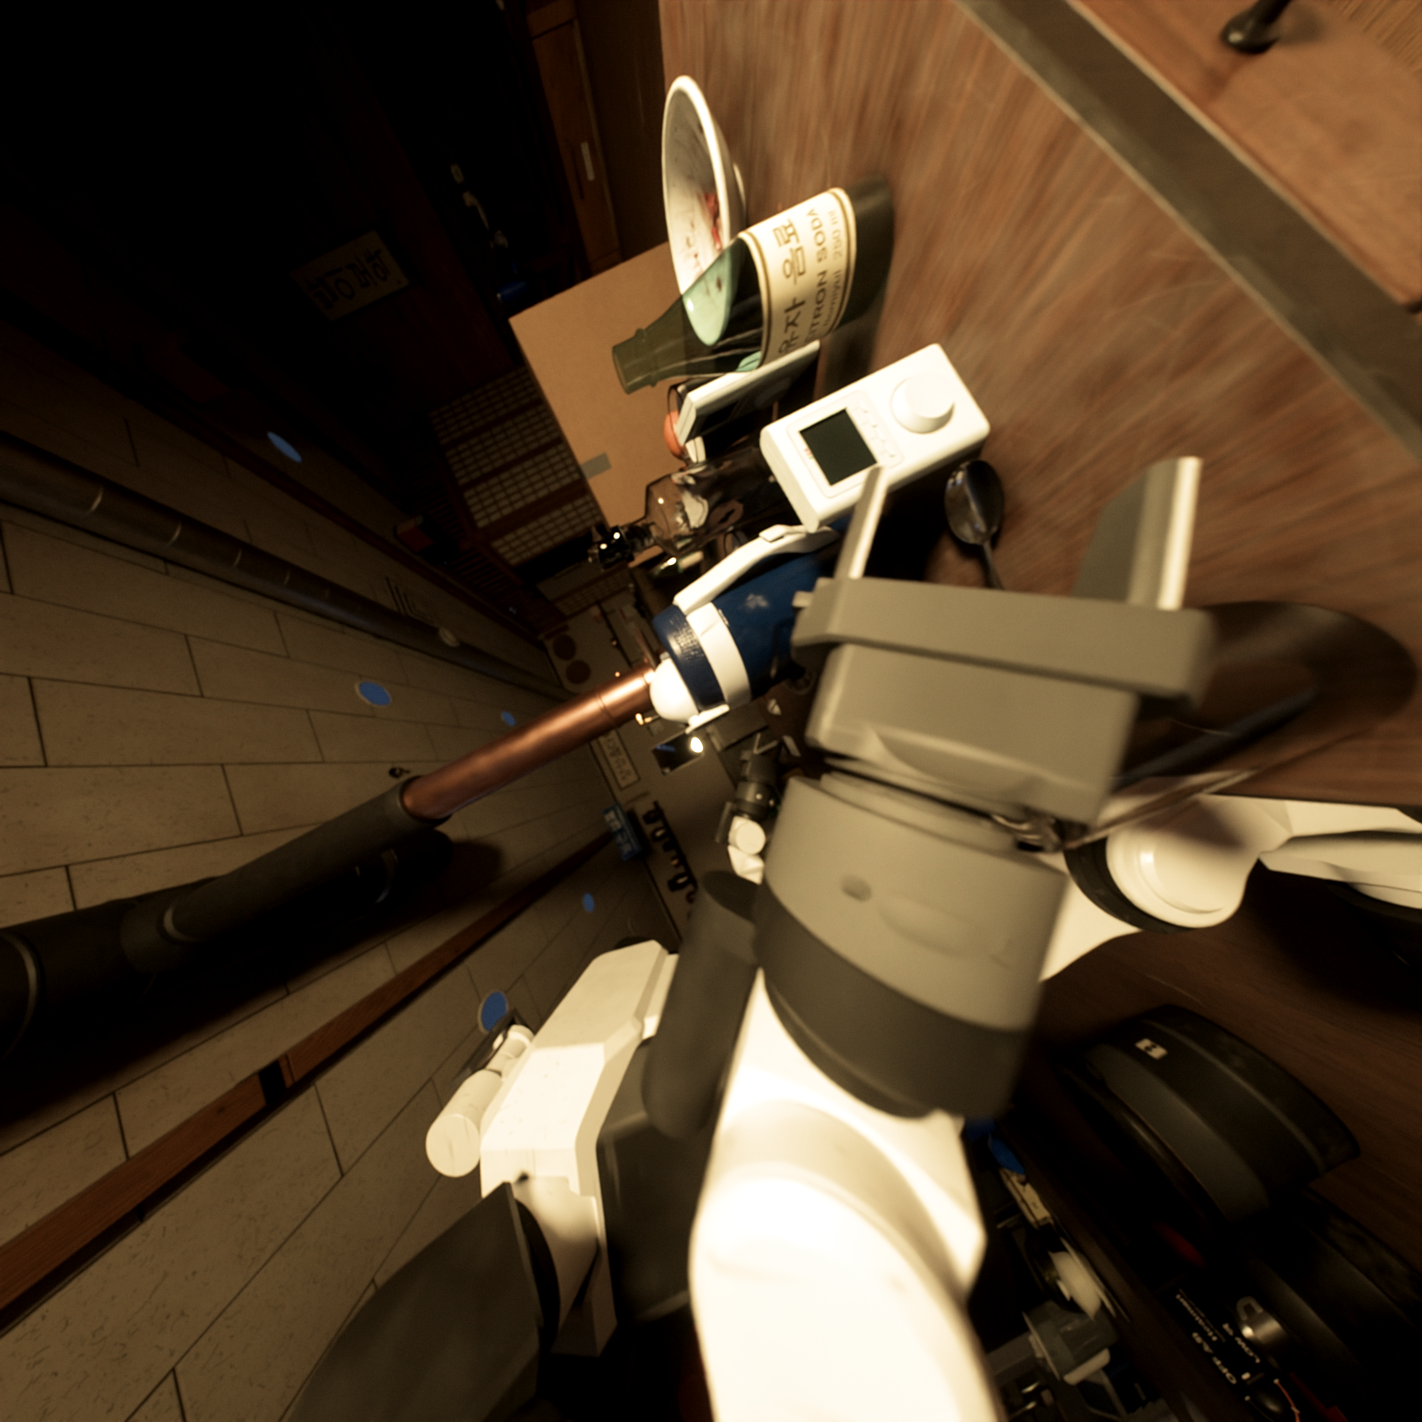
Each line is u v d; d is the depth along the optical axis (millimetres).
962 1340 60
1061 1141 2212
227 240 2121
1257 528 133
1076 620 85
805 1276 65
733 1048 299
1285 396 116
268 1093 848
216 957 730
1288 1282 777
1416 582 111
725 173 245
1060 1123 2092
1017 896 72
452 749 2166
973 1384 57
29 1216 592
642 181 1406
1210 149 116
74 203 1568
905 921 76
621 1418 242
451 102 2066
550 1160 251
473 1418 153
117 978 603
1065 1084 985
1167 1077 846
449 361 3087
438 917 1549
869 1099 84
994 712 90
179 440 1498
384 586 2315
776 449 202
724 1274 70
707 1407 221
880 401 200
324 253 2315
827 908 88
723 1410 67
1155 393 140
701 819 4460
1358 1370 692
